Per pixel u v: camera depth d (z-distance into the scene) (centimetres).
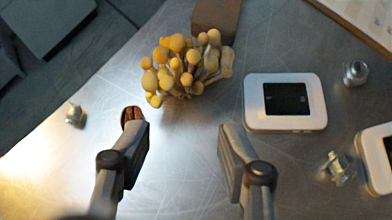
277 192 12.6
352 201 7.9
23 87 153.3
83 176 22.5
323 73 15.7
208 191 16.0
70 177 23.0
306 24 19.7
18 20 127.9
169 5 33.0
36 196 22.8
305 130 13.5
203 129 20.0
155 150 21.1
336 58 15.4
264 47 21.5
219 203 14.8
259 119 16.5
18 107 143.1
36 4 130.3
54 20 142.2
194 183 17.1
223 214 14.0
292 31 20.4
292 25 20.8
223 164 7.0
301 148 13.4
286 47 19.9
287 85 16.5
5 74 145.1
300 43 19.1
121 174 6.8
